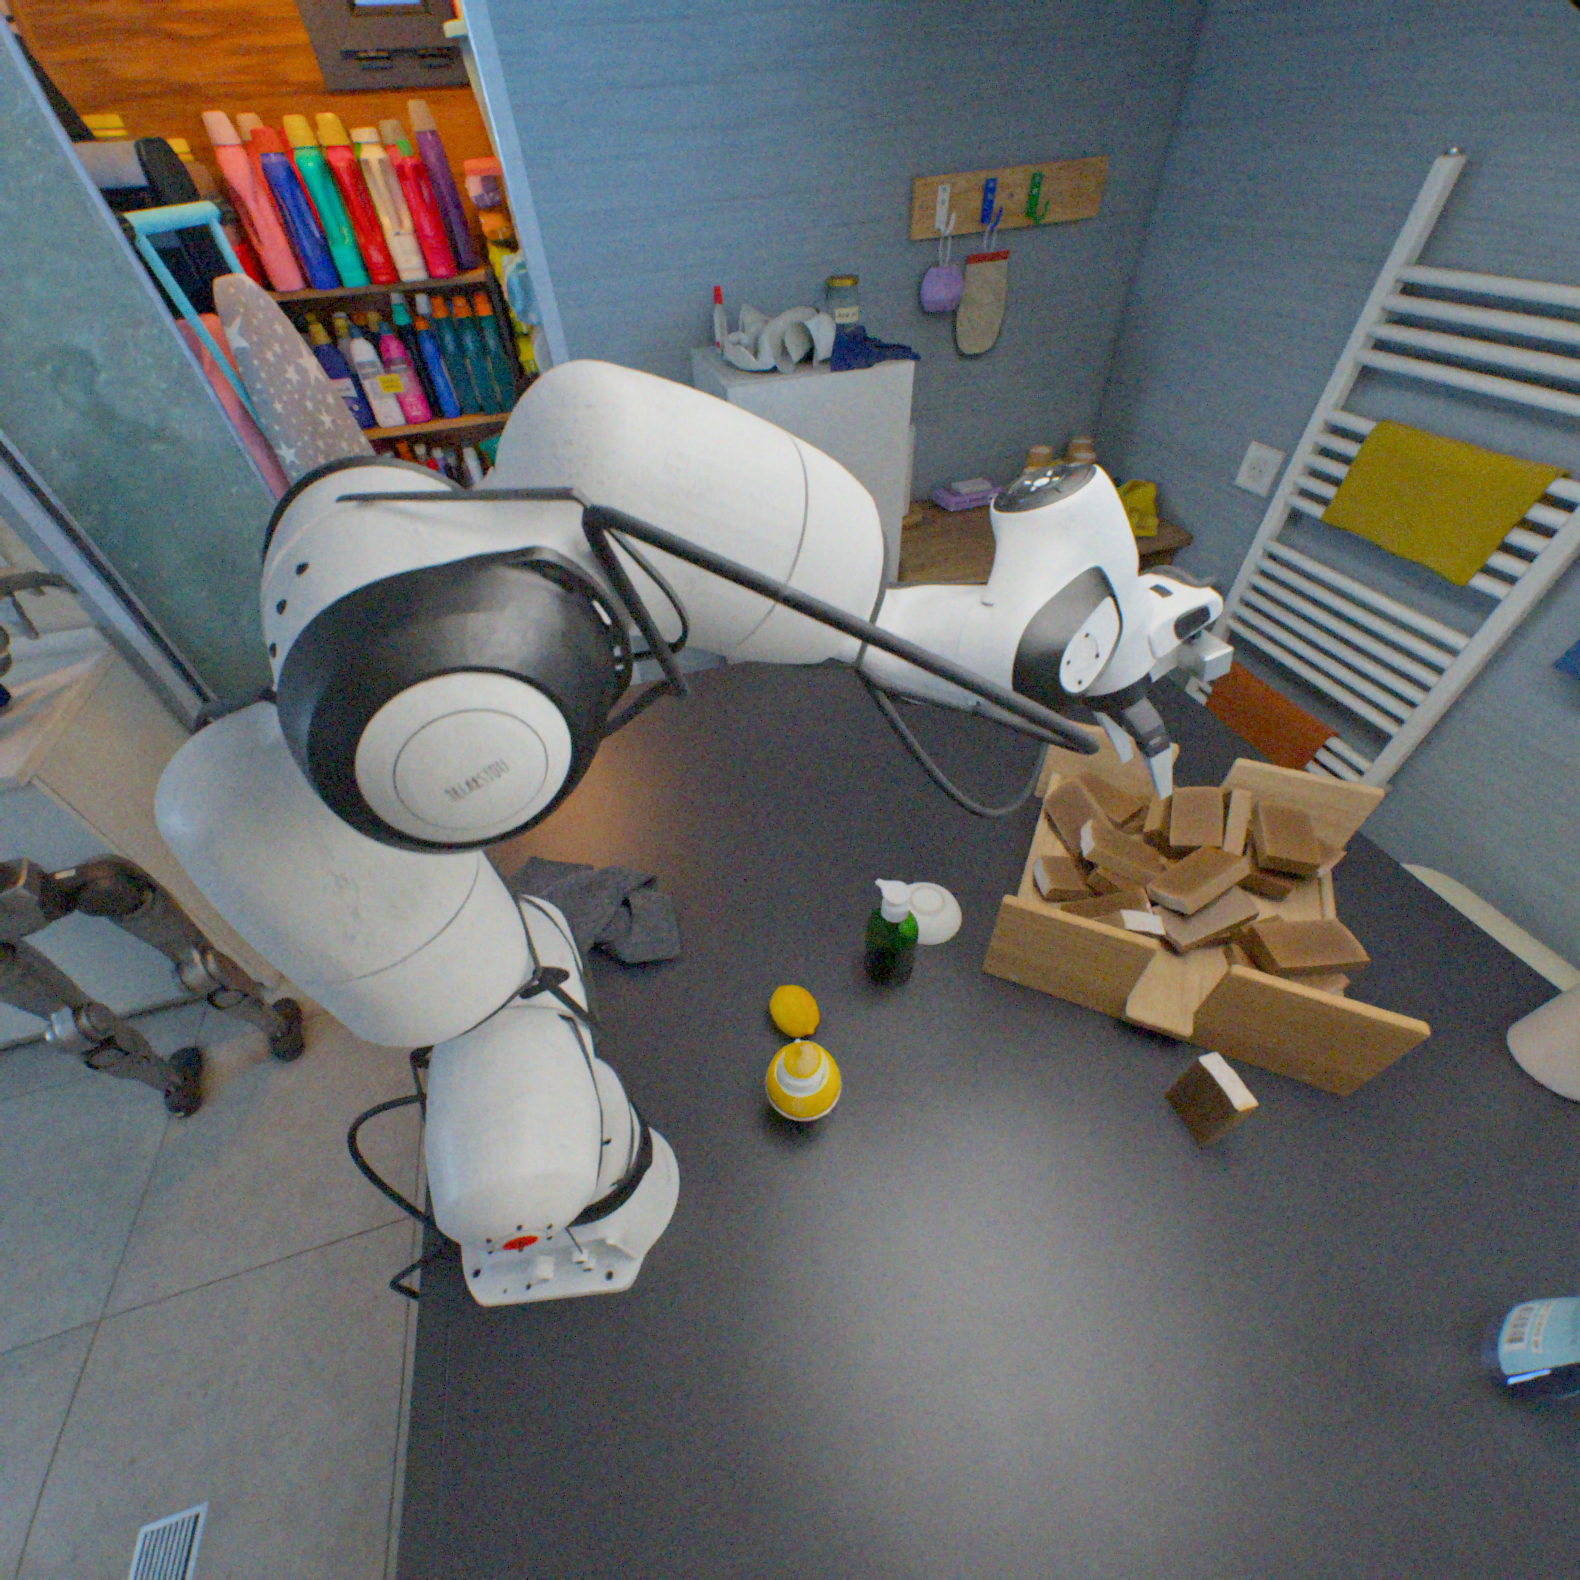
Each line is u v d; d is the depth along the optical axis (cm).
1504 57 104.1
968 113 143.9
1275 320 143.9
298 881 28.7
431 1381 64.3
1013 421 190.8
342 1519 121.7
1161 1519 55.6
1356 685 137.5
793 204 145.7
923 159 146.8
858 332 145.4
